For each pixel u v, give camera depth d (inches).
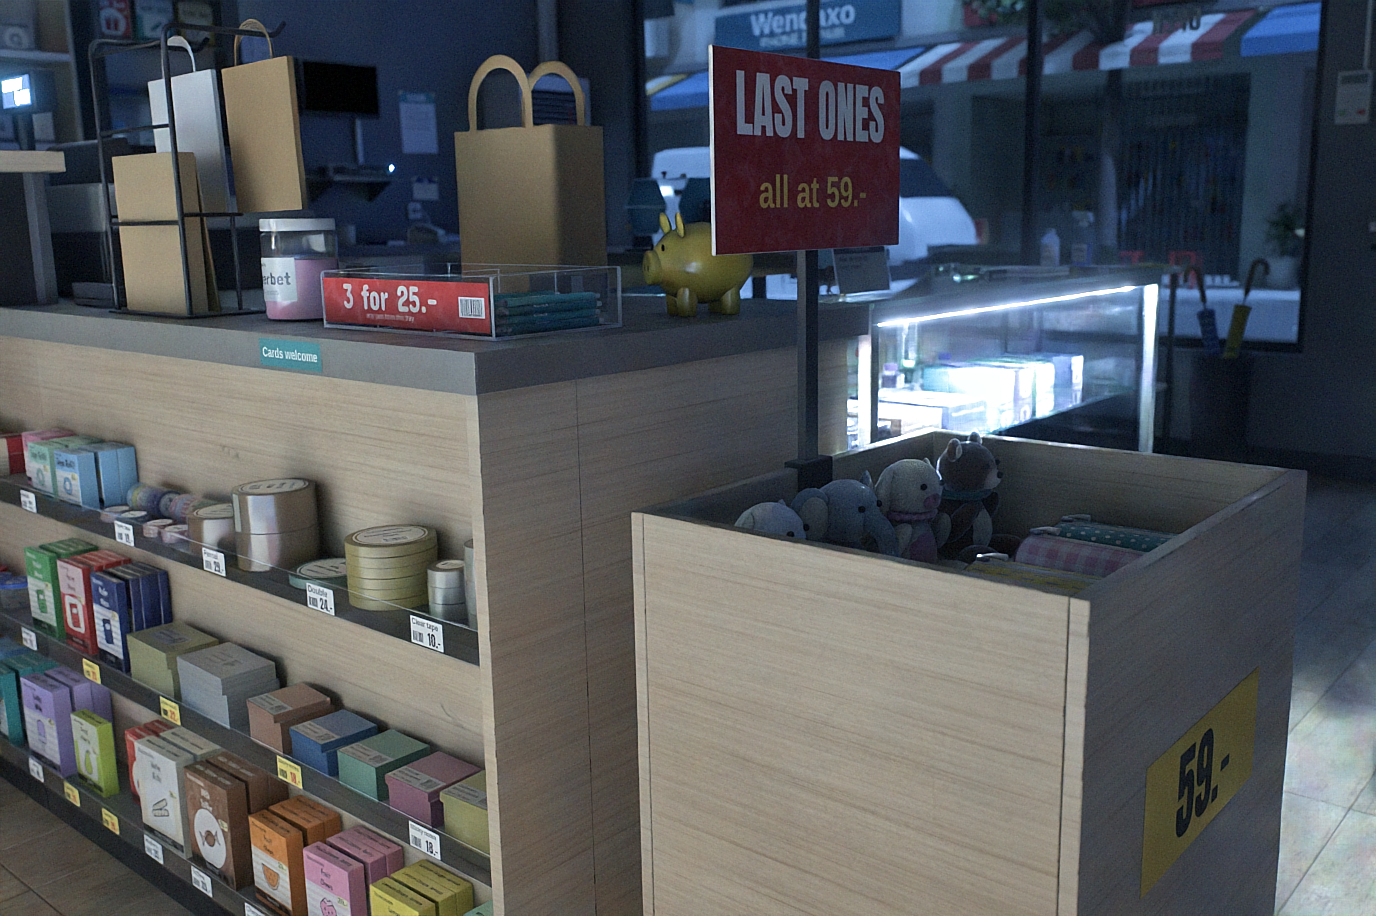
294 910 62.69
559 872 50.64
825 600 40.97
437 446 54.08
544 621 48.45
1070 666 35.52
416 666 57.77
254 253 84.69
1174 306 190.36
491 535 45.88
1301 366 181.89
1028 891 37.60
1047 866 37.03
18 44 181.60
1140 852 40.38
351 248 213.74
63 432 78.80
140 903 73.24
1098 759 36.61
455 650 48.45
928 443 61.73
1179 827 43.19
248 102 63.22
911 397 83.76
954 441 56.59
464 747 56.25
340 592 55.10
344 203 234.26
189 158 61.04
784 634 42.36
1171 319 190.83
